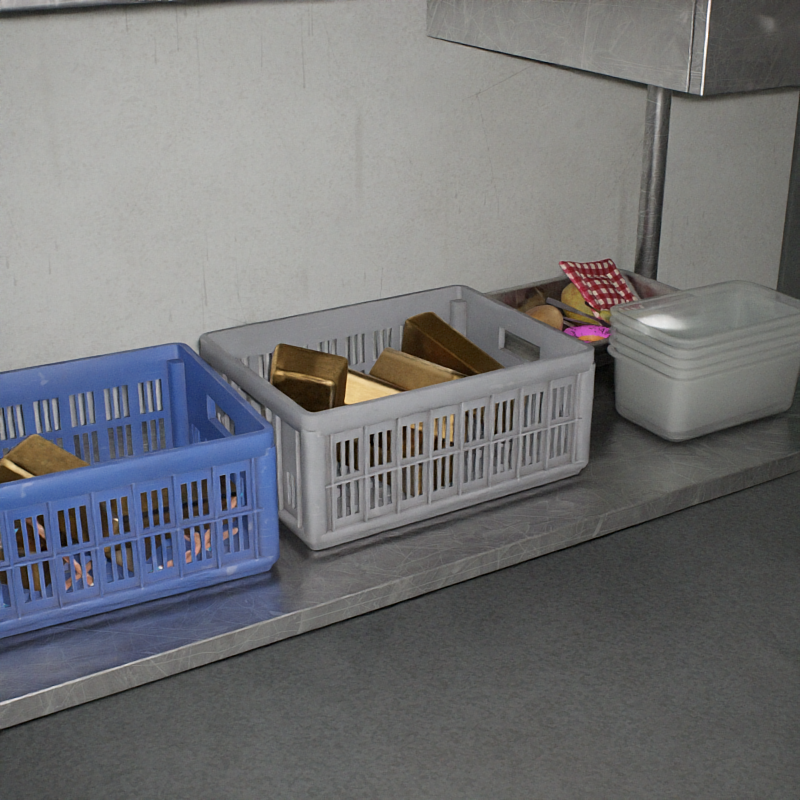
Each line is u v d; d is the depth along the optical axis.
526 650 1.685
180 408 1.581
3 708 1.185
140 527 1.307
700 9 1.300
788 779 1.447
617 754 1.490
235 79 1.738
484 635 1.718
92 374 1.528
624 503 1.553
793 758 1.481
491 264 2.079
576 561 1.897
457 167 1.979
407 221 1.965
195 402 1.548
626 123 2.127
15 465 1.364
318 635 1.716
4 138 1.602
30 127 1.614
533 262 2.124
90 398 1.787
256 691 1.600
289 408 1.399
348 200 1.897
